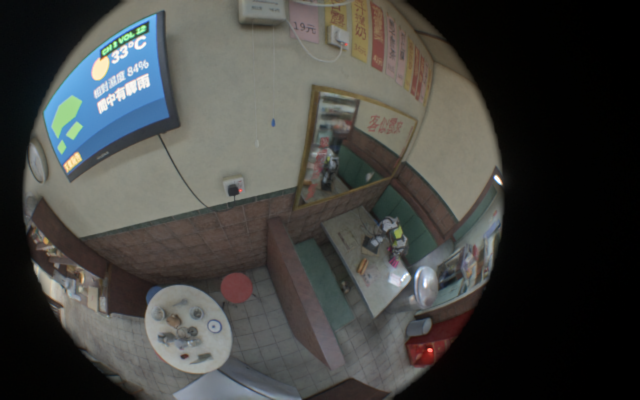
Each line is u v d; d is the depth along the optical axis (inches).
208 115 15.65
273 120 16.76
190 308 27.02
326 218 48.65
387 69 13.83
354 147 26.89
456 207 18.74
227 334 24.52
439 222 27.73
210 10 5.43
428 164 31.22
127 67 4.87
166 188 20.73
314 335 16.85
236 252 45.22
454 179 19.07
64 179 8.00
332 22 8.05
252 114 17.42
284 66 13.43
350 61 13.35
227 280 45.31
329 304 37.26
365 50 11.38
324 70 14.48
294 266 27.24
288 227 43.28
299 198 32.75
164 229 27.22
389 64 12.84
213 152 19.60
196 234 31.89
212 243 36.86
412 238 38.72
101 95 4.93
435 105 18.16
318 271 46.79
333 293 39.98
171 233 28.88
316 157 25.78
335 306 36.33
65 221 11.38
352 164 30.86
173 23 5.18
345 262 37.57
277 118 18.83
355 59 13.01
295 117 19.40
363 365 20.01
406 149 35.21
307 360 30.47
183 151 17.78
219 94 14.19
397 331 26.91
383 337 28.25
